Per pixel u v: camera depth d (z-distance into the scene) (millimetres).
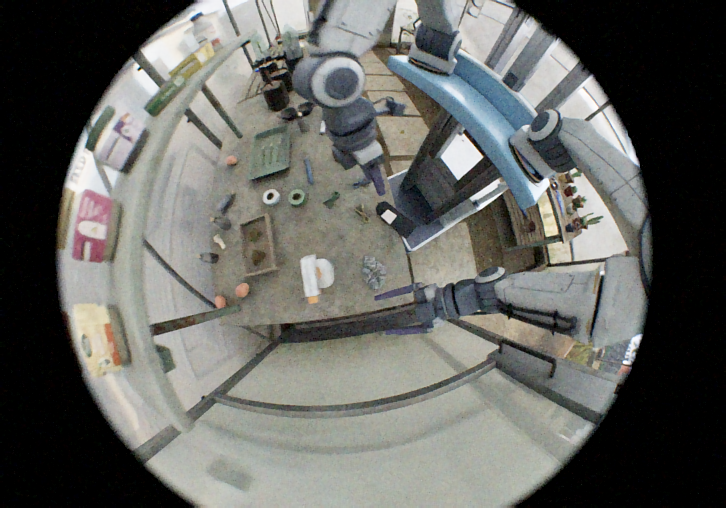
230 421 230
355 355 680
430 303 272
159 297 305
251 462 118
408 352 608
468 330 610
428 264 1323
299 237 551
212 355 484
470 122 238
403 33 1356
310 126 602
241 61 582
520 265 1330
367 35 66
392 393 377
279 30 988
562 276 93
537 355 194
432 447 157
